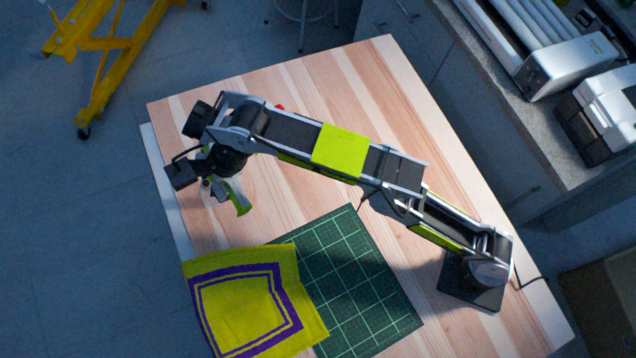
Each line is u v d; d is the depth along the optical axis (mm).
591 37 943
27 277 1507
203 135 611
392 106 1022
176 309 1533
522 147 1014
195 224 847
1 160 1687
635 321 1698
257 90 998
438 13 1079
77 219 1626
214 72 1992
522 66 936
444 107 1263
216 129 581
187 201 865
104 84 1800
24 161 1698
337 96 1016
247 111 587
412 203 665
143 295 1539
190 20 2114
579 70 898
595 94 832
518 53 962
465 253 710
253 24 2144
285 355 762
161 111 946
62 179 1687
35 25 2007
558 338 829
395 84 1051
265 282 814
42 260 1541
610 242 1851
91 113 1720
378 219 896
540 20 967
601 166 921
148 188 1716
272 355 760
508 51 964
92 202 1662
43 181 1673
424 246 882
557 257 1790
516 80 970
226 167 687
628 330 1401
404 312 818
